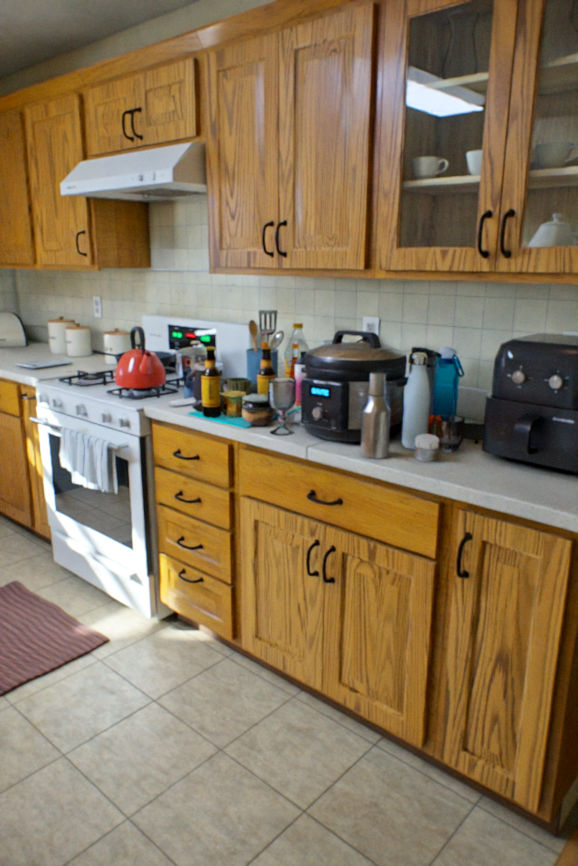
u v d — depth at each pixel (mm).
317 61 1908
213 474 2142
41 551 3227
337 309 2426
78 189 2635
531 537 1428
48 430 2787
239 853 1593
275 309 2638
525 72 1526
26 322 4099
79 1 2616
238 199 2229
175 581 2420
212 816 1699
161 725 2029
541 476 1576
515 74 1542
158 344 3086
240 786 1796
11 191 3275
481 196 1654
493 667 1559
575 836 1640
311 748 1936
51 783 1803
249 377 2527
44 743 1951
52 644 2441
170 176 2242
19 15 2771
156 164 2317
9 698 2150
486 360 2066
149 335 3119
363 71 1811
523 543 1443
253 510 2041
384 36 1772
